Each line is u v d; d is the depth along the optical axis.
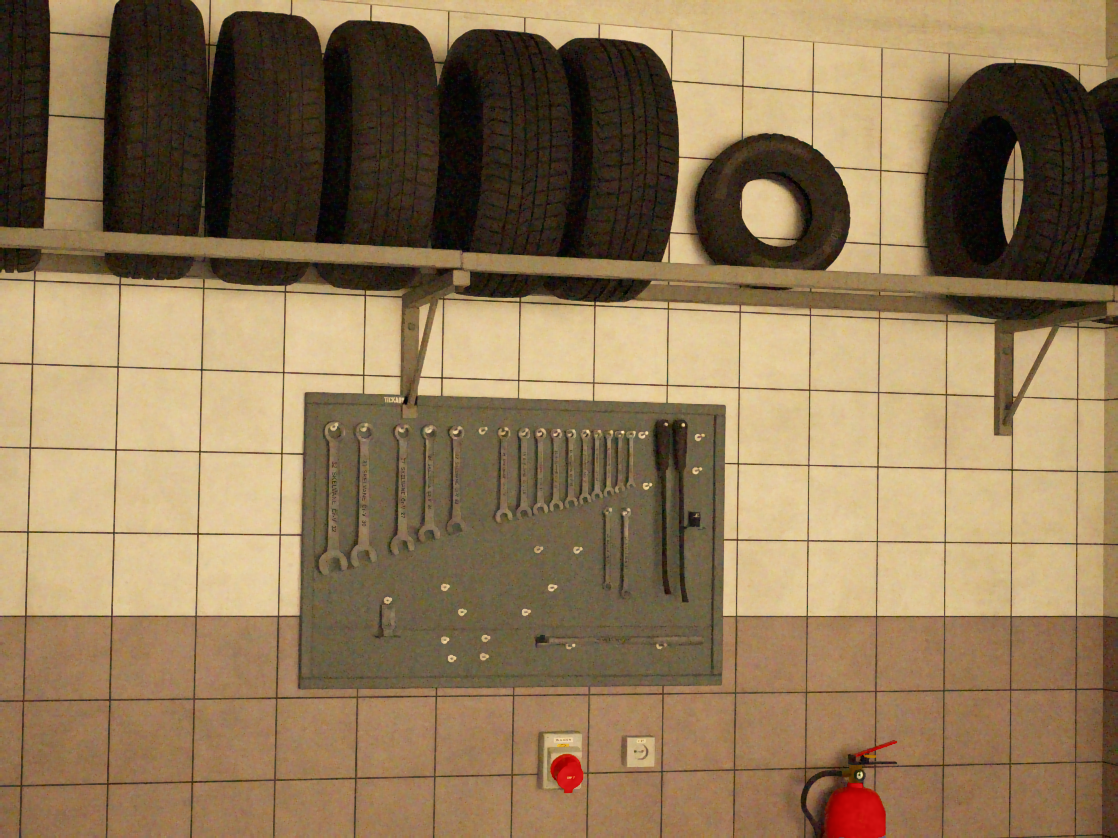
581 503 5.140
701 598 5.252
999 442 5.525
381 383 5.056
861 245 5.431
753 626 5.308
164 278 4.569
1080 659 5.571
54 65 4.861
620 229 4.615
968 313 5.231
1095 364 5.615
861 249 5.431
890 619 5.417
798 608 5.345
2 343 4.806
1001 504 5.520
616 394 5.225
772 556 5.329
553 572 5.144
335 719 4.995
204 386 4.934
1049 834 5.526
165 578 4.892
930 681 5.443
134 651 4.866
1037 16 5.588
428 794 5.053
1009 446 5.533
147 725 4.868
